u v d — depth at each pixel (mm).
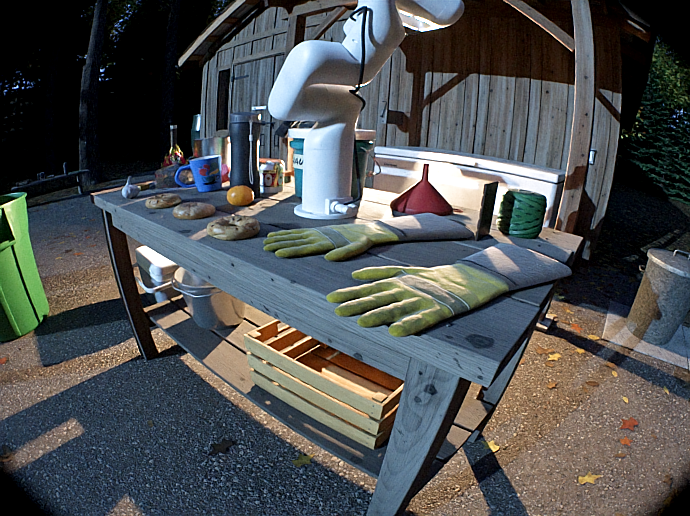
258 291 585
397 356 445
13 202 1148
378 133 3130
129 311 1216
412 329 338
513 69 2146
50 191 4508
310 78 509
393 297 390
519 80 2164
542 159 2344
